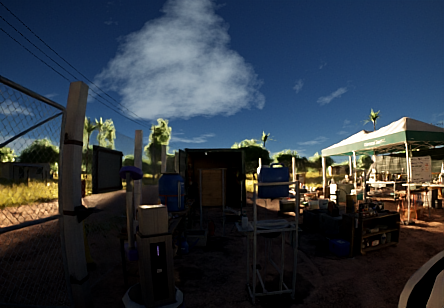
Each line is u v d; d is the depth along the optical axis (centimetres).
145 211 157.7
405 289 30.5
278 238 415.8
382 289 170.8
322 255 300.5
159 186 391.8
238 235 453.5
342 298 174.4
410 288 29.9
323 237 390.8
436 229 297.0
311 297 188.1
